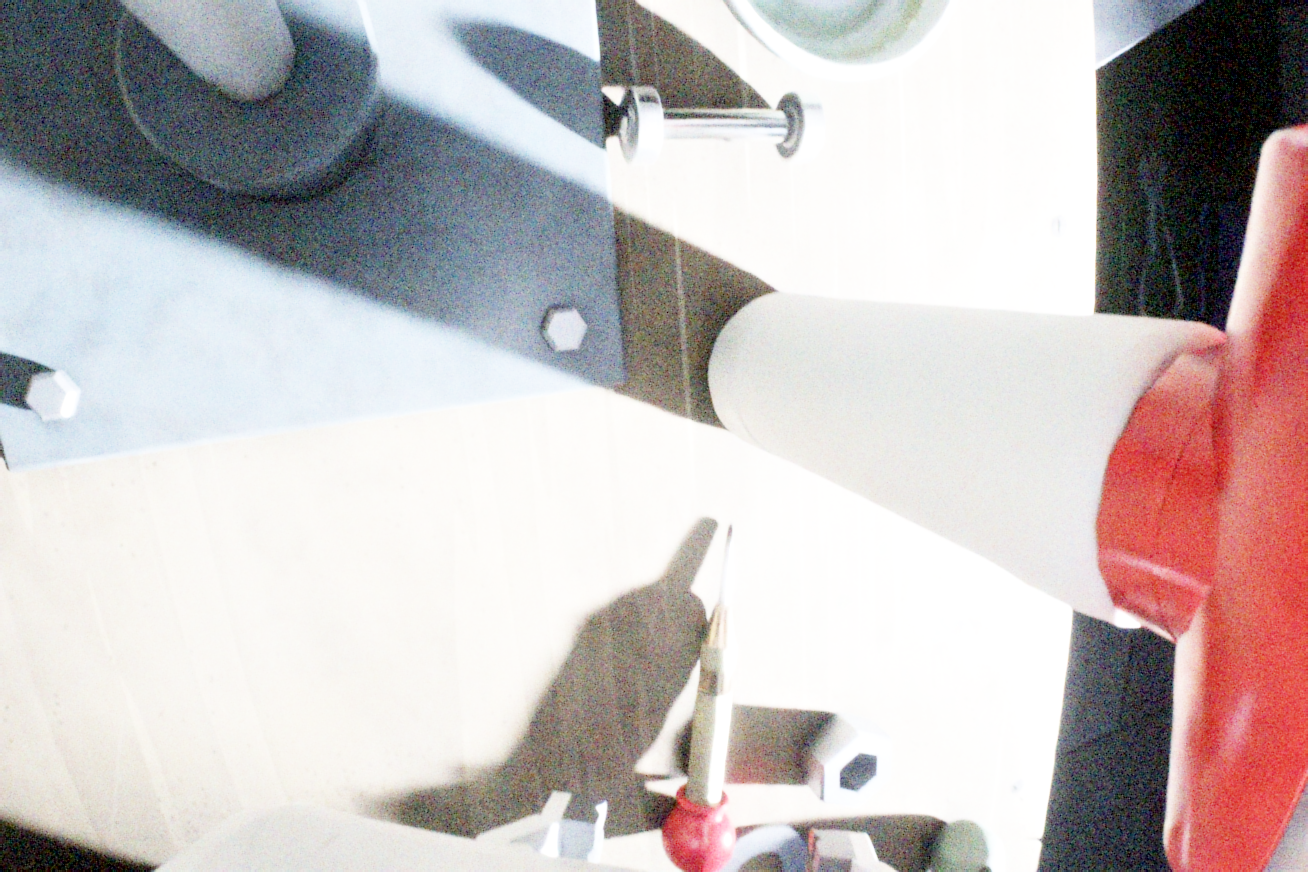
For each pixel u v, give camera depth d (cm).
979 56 25.2
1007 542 12.3
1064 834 183.5
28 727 19.9
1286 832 8.1
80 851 21.0
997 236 27.0
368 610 22.5
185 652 21.0
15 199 16.5
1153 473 9.6
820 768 27.8
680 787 26.9
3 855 20.2
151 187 17.5
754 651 27.4
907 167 25.2
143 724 21.0
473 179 20.0
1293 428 7.4
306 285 19.2
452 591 23.3
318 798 23.2
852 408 16.2
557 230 21.0
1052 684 33.4
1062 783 177.6
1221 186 133.3
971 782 33.0
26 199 16.6
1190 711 9.4
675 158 22.6
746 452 25.5
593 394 23.4
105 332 17.8
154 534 20.1
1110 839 192.3
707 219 23.3
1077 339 11.8
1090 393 10.7
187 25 9.6
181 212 17.9
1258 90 130.0
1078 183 27.8
